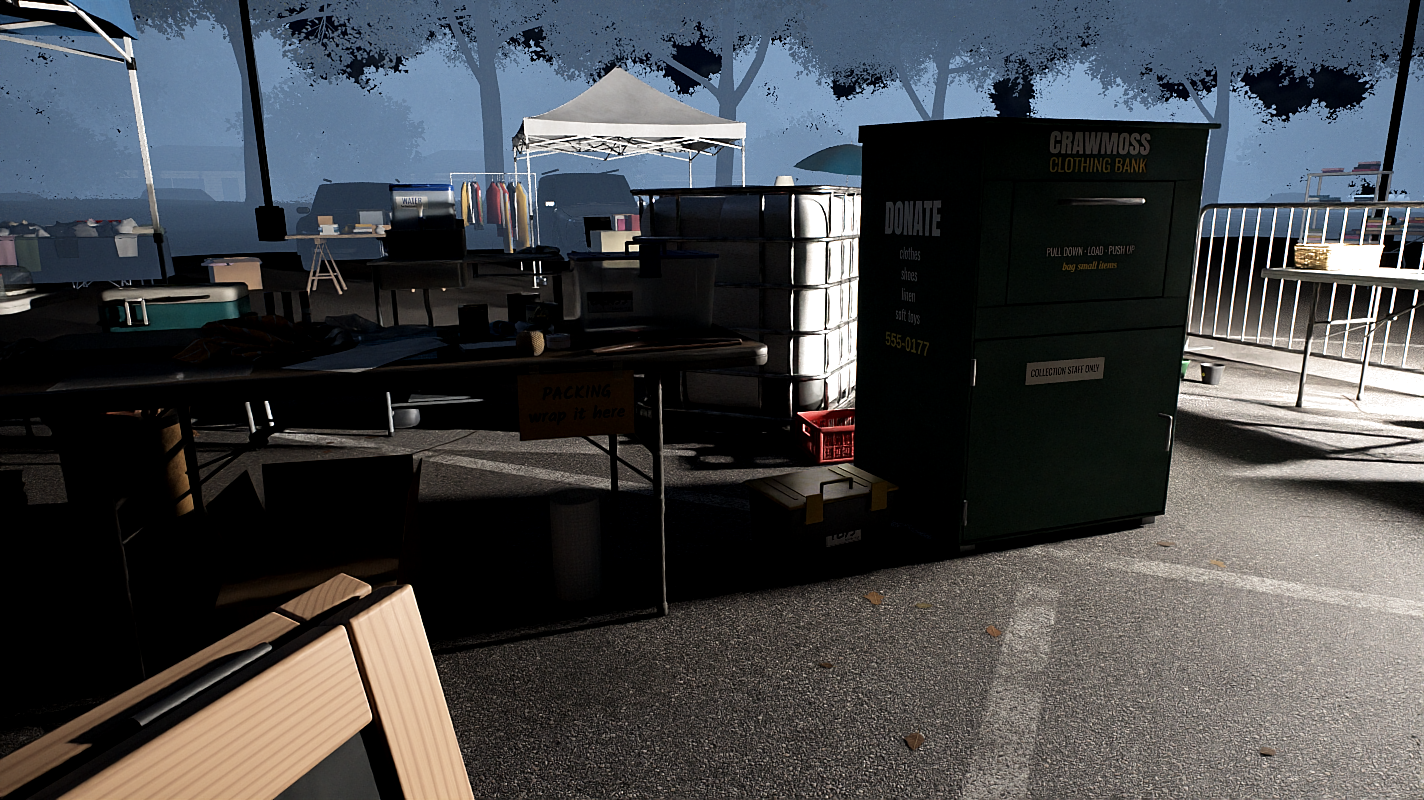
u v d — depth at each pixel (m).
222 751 0.323
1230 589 2.402
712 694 1.905
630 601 2.361
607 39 29.524
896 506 2.984
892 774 1.630
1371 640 2.115
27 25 4.756
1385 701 1.855
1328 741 1.719
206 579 2.459
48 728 1.801
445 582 2.493
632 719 1.814
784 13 29.003
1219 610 2.278
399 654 0.411
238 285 3.893
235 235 19.571
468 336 2.207
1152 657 2.044
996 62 34.434
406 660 0.414
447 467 3.616
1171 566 2.559
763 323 3.883
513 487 3.346
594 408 2.030
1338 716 1.802
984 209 2.406
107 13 4.521
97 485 1.776
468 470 3.571
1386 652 2.058
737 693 1.908
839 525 2.570
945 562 2.602
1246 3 31.254
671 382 4.169
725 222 3.874
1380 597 2.345
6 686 1.963
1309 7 30.621
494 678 1.978
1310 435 3.995
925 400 2.746
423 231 4.161
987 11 30.315
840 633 2.173
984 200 2.400
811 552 2.546
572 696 1.902
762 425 4.271
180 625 2.247
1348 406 4.561
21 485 2.278
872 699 1.880
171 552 2.733
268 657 0.362
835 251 3.942
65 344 2.061
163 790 0.300
